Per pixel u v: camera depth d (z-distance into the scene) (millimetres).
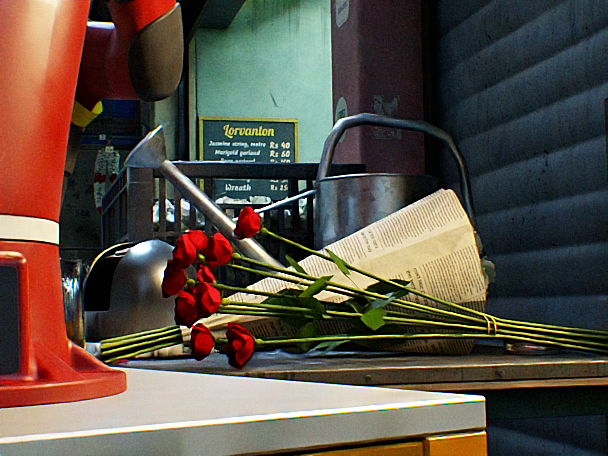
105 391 546
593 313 1595
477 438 509
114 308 1205
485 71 1984
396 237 1159
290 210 1628
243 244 1359
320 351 1350
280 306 997
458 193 2110
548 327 1094
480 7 2024
